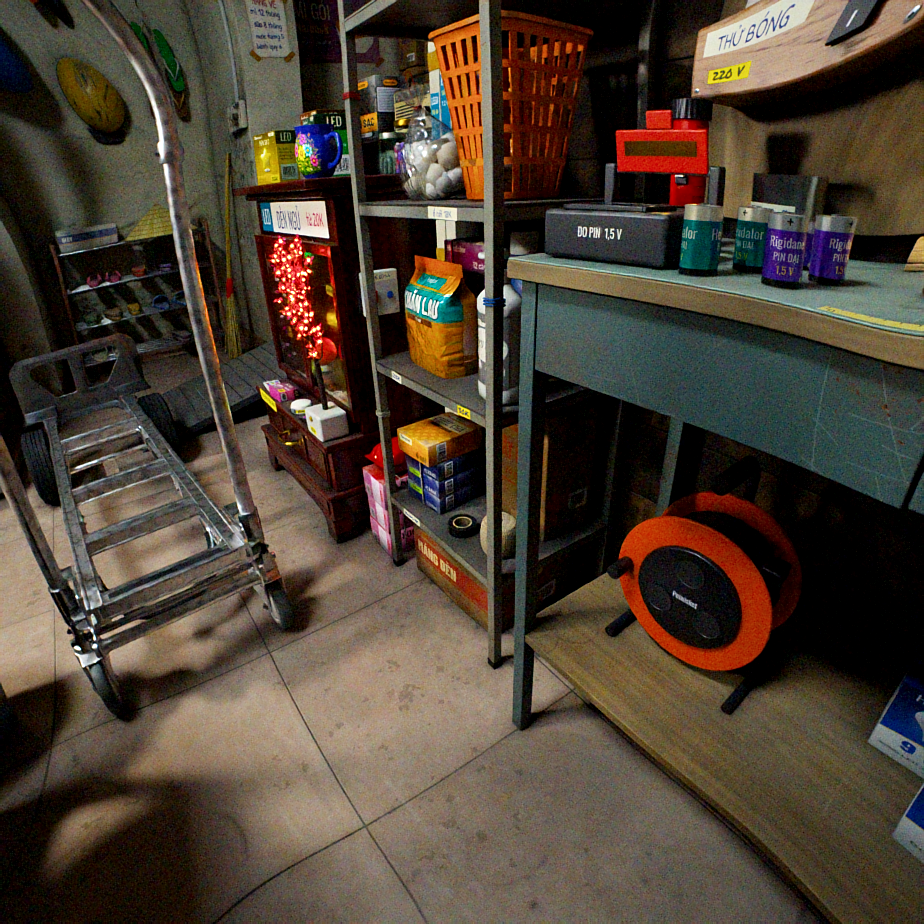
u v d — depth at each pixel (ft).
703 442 2.981
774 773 1.958
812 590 2.649
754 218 1.478
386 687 3.413
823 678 2.343
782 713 2.206
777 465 2.650
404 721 3.188
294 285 3.970
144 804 2.661
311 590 4.257
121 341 5.982
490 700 3.299
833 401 1.203
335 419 4.378
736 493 2.901
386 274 4.024
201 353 3.065
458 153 2.586
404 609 4.028
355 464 4.601
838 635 2.560
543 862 2.403
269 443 5.935
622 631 2.732
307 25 8.022
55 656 3.600
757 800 1.870
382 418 3.840
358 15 2.571
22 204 8.128
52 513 5.382
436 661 3.584
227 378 7.910
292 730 3.143
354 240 3.861
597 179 3.032
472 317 3.153
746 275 1.518
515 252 2.920
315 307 5.777
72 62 7.778
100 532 3.516
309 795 2.765
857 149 1.875
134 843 2.501
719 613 2.179
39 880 2.469
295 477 5.344
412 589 4.220
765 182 1.888
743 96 1.888
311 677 3.500
